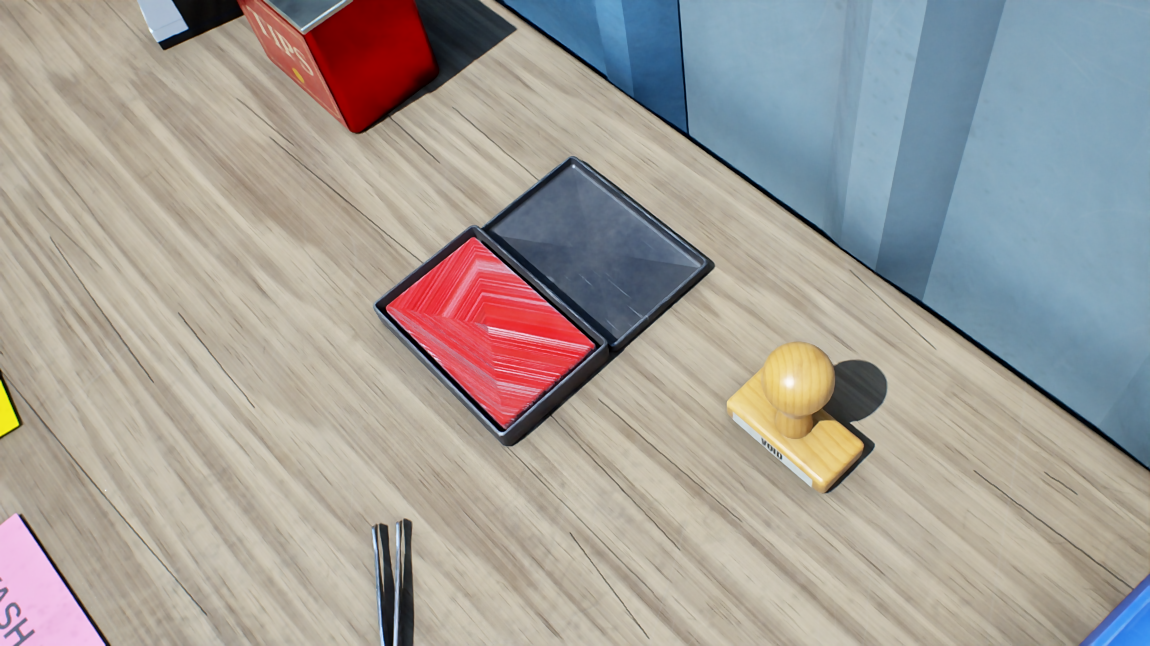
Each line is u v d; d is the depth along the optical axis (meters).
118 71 0.684
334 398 0.539
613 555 0.479
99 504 0.523
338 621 0.478
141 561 0.504
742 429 0.504
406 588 0.482
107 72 0.685
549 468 0.505
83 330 0.579
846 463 0.473
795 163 0.607
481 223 0.586
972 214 0.512
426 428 0.524
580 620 0.466
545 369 0.518
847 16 0.482
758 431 0.486
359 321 0.562
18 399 0.561
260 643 0.477
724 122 0.638
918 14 0.413
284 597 0.487
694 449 0.502
